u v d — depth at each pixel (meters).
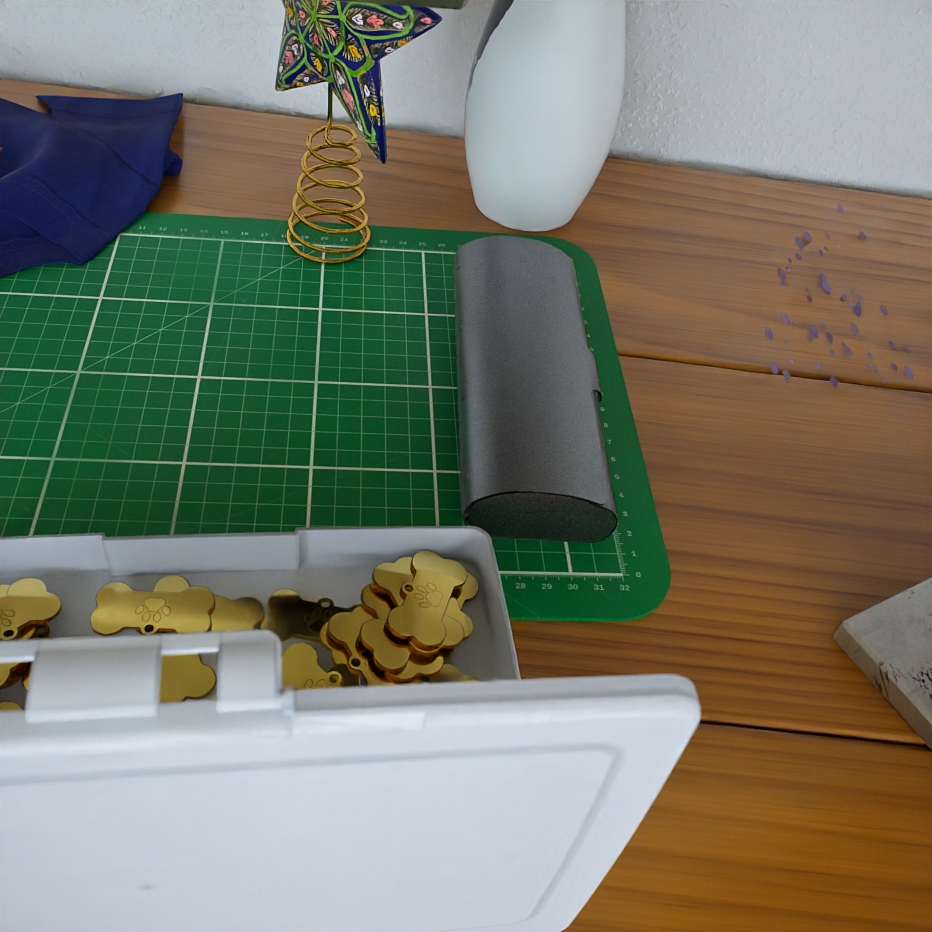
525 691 0.165
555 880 0.227
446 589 0.348
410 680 0.328
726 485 0.416
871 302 0.516
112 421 0.400
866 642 0.354
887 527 0.410
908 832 0.320
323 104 0.590
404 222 0.519
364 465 0.399
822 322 0.500
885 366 0.481
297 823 0.183
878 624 0.360
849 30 0.538
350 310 0.463
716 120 0.582
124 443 0.393
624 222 0.542
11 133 0.504
